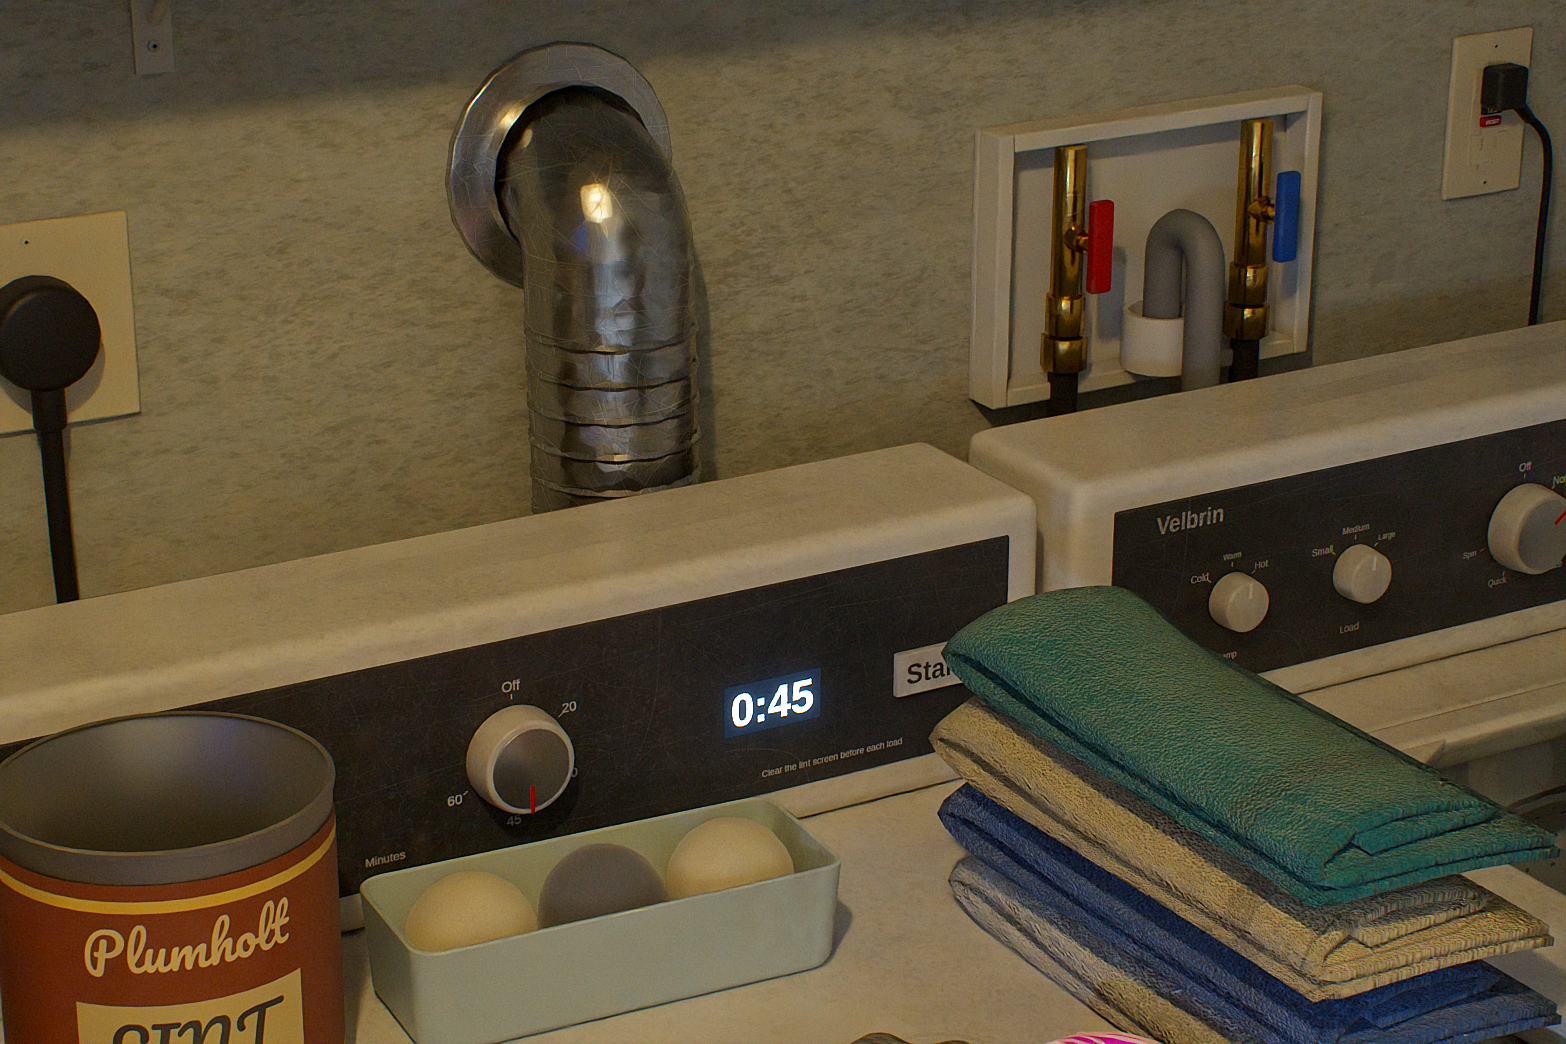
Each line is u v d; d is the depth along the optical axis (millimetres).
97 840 1560
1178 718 1565
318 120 1818
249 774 1558
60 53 1731
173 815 1571
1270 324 2218
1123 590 1698
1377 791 1480
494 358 1921
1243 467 1917
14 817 1509
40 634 1638
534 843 1663
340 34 1810
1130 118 2076
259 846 1433
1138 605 1681
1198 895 1513
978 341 2087
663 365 1854
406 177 1857
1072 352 2088
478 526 1790
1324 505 1956
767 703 1784
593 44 1890
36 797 1525
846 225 2022
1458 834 1466
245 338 1835
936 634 1832
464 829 1707
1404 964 1450
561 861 1634
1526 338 2137
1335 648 1997
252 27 1782
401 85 1838
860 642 1806
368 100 1830
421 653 1663
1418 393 2024
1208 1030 1556
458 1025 1569
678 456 1883
